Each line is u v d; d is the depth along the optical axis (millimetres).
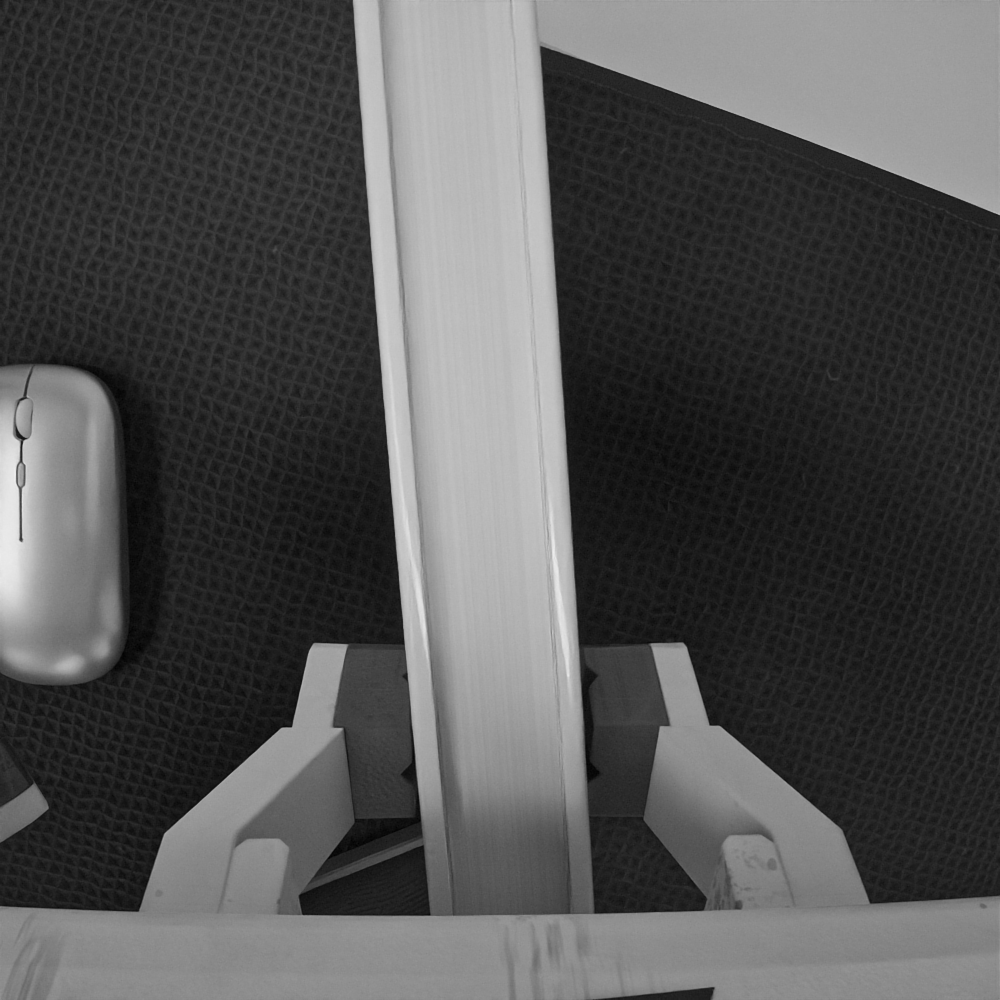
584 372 314
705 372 316
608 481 319
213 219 303
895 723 334
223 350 308
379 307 97
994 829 341
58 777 323
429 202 98
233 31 296
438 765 102
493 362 100
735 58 306
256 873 89
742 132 307
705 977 73
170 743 323
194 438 311
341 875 309
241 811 95
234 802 97
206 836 92
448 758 105
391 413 98
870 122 310
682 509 321
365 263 307
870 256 313
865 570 326
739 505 322
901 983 72
